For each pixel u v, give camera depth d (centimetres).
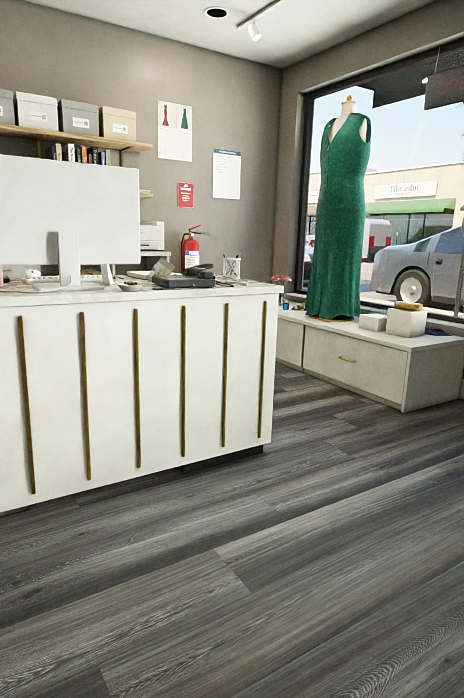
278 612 124.8
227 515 167.4
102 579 134.8
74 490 167.2
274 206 441.4
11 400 149.1
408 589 134.5
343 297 329.9
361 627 120.8
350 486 189.4
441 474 201.4
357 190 314.4
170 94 366.5
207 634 117.3
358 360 296.9
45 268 342.2
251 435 206.5
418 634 119.2
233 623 120.9
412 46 304.6
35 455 157.0
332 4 297.4
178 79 367.3
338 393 302.6
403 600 130.3
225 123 396.6
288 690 103.5
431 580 138.3
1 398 147.4
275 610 125.5
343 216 316.7
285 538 155.6
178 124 374.6
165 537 154.2
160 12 315.1
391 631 119.9
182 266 391.4
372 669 109.1
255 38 319.5
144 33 346.6
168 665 108.6
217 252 419.3
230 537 155.2
